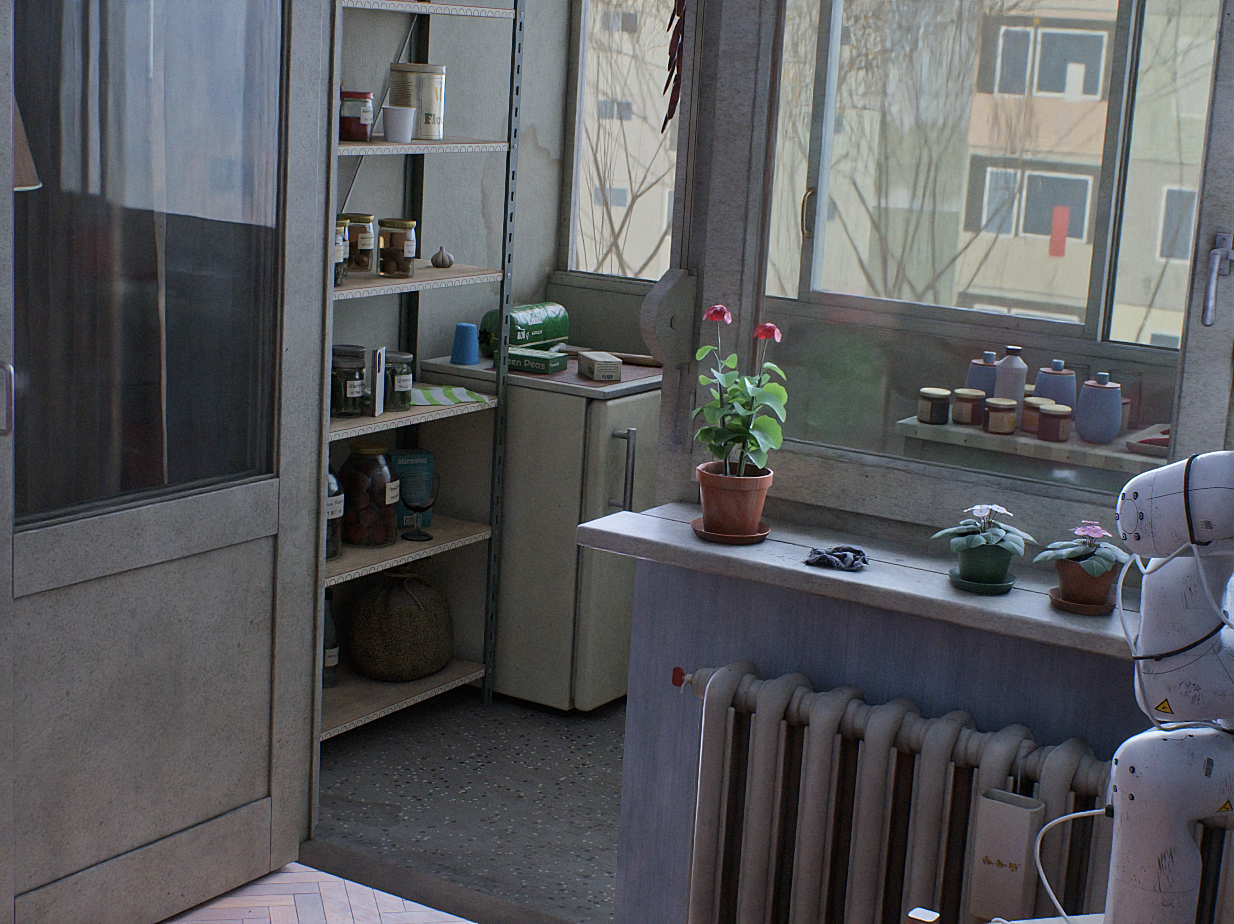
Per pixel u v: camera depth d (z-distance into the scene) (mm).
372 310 4958
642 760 3471
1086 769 2910
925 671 3165
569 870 4140
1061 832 2906
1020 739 2976
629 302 5465
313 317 3942
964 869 3001
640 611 3430
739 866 3318
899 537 3304
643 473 5036
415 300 5058
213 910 3854
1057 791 2888
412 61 4929
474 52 5150
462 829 4319
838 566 3107
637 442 4987
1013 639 3079
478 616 5124
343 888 3987
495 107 5265
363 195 4859
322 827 4284
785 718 3157
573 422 4887
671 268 3458
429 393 4875
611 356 5020
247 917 3833
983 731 3127
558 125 5530
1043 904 2924
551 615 5004
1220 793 2113
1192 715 2102
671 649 3408
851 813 3197
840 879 3217
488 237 5330
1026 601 2987
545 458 4946
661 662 3422
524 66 5348
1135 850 2125
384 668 4879
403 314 5057
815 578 3074
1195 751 2112
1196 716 2106
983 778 2946
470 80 5154
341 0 3949
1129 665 2988
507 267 4873
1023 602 2981
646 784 3474
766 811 3154
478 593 5114
